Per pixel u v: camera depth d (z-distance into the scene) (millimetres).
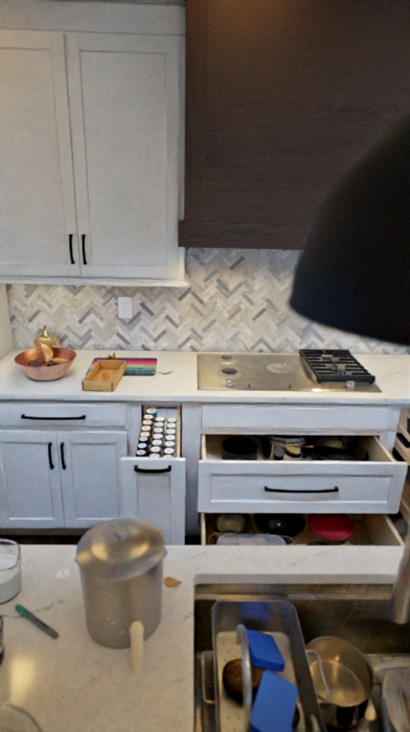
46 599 1067
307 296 360
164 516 1858
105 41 1944
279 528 2413
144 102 2034
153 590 942
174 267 2280
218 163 1912
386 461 2186
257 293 2657
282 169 1926
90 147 2092
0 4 1869
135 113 2049
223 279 2624
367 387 2292
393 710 1048
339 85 1823
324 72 1806
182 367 2517
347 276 321
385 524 2187
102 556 916
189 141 1873
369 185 323
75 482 2354
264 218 1985
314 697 952
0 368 2438
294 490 2047
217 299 2663
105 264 2273
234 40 1762
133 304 2663
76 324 2696
